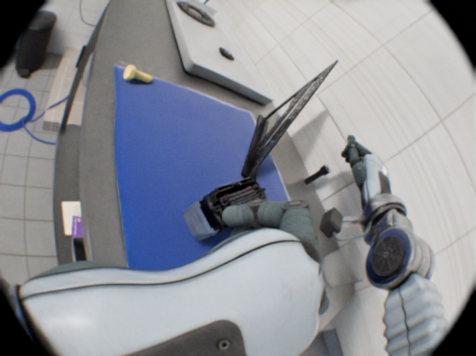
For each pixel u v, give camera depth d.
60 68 1.044
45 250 0.705
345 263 0.415
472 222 0.237
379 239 0.211
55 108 0.941
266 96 0.473
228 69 0.478
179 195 0.228
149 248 0.177
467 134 0.251
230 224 0.123
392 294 0.164
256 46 0.610
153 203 0.202
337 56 0.445
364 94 0.406
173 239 0.198
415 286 0.144
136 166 0.207
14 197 0.673
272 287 0.052
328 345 0.396
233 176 0.302
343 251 0.421
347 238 0.212
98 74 0.225
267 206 0.115
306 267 0.059
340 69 0.442
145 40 0.326
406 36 0.324
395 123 0.363
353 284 0.396
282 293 0.052
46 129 0.921
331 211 0.228
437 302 0.130
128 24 0.317
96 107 0.205
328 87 0.463
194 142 0.283
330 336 0.398
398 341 0.124
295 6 0.520
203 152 0.286
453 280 0.246
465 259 0.236
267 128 0.454
